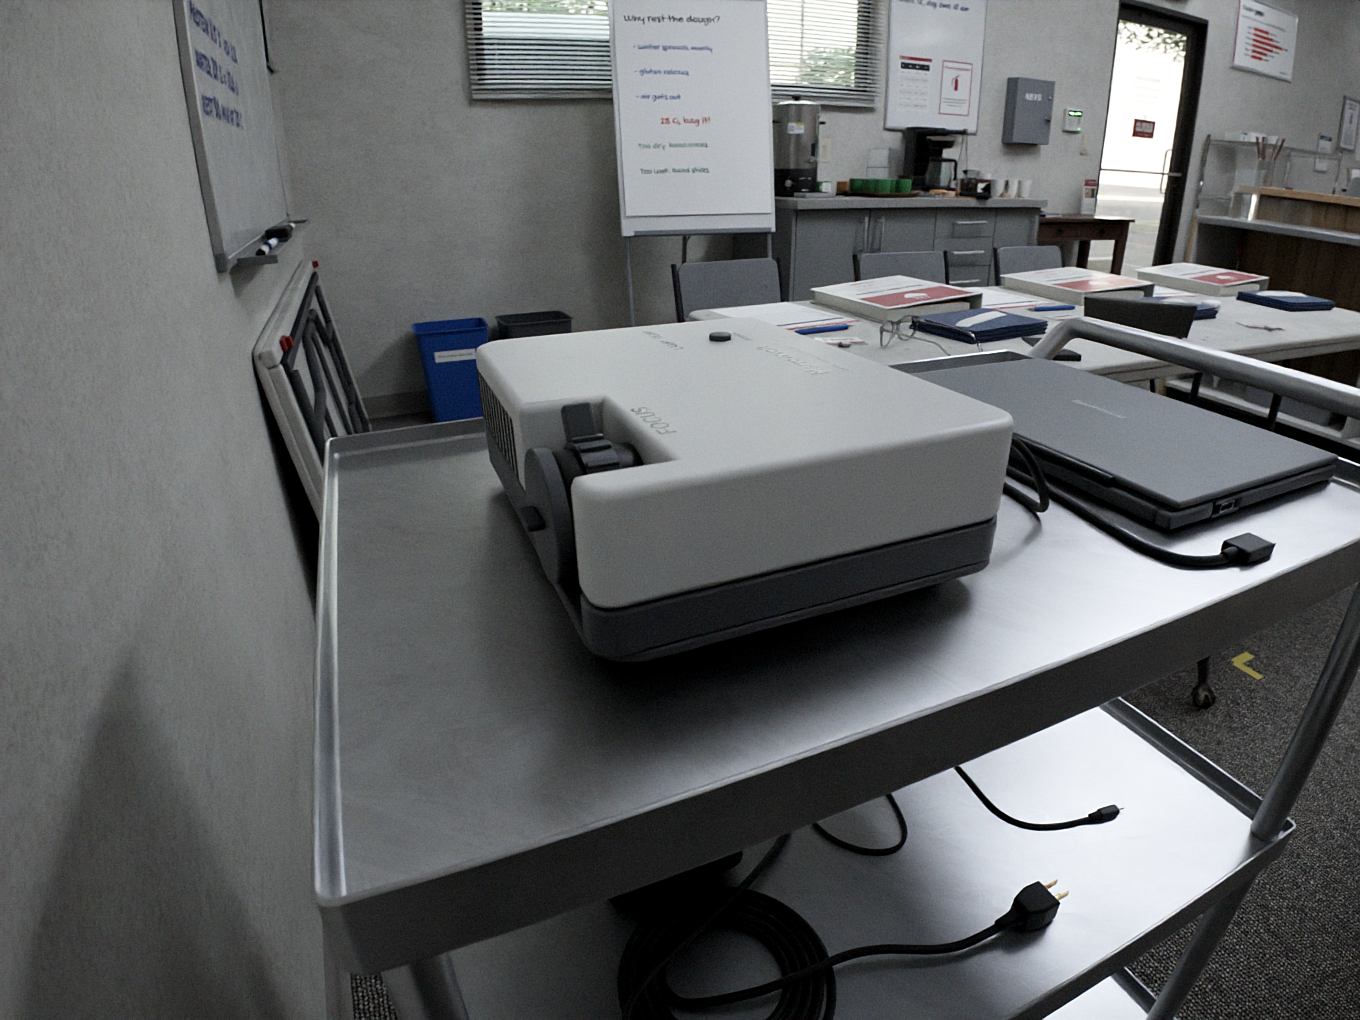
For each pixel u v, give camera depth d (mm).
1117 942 542
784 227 3294
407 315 3292
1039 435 567
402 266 3205
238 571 976
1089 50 4193
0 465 393
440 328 3321
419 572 427
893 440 339
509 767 288
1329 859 1143
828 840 649
